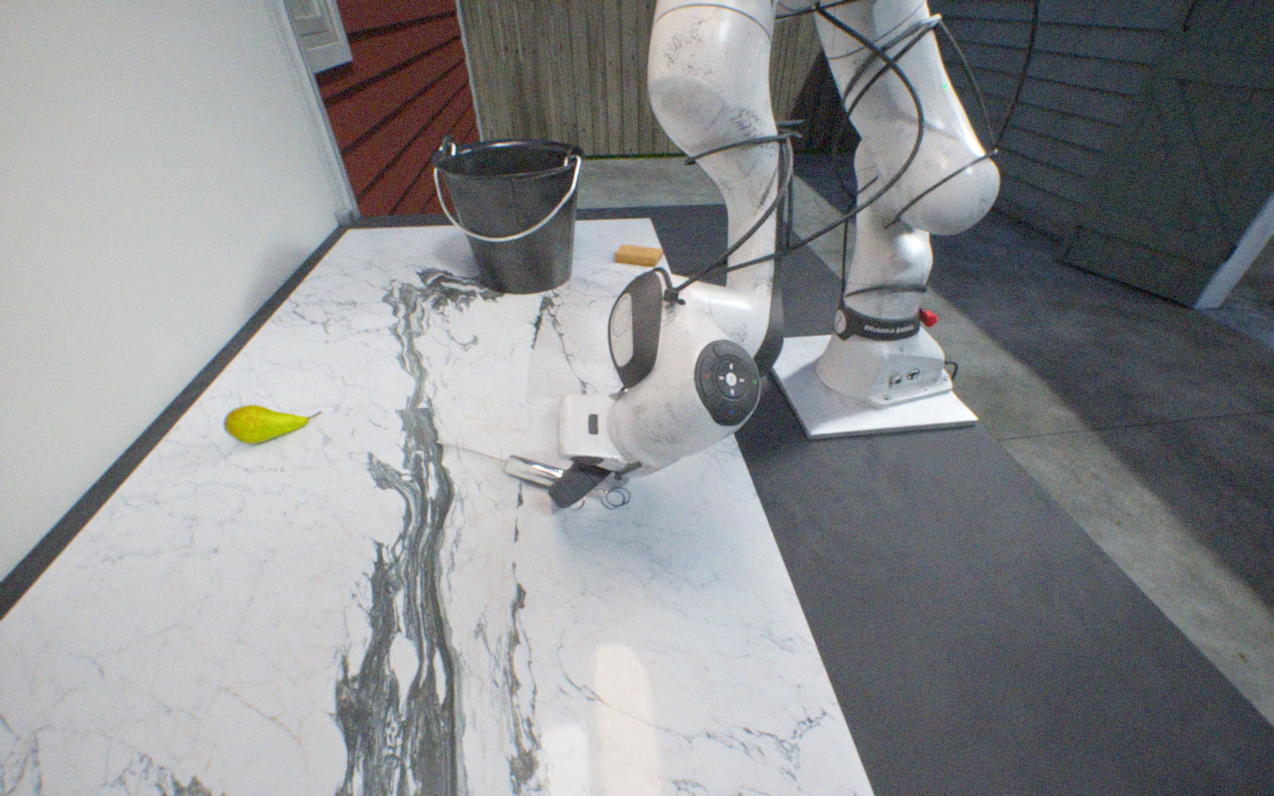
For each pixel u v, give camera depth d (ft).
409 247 4.553
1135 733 1.612
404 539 2.140
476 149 3.867
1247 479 5.959
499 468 2.463
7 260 2.087
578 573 2.023
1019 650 1.813
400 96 8.256
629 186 14.660
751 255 1.744
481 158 3.910
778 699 1.670
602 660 1.761
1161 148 8.897
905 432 2.710
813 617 1.901
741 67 1.469
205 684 1.688
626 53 15.312
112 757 1.526
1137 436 6.524
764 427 2.729
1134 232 9.485
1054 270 10.457
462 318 3.581
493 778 1.495
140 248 2.721
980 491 2.392
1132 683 1.729
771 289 1.758
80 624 1.842
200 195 3.185
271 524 2.193
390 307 3.694
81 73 2.469
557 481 1.923
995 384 7.366
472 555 2.083
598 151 16.805
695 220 5.194
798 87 16.548
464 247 4.566
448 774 1.501
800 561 2.087
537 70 15.238
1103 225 9.854
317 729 1.589
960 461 2.545
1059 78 11.352
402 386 2.962
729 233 1.831
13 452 2.054
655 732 1.592
